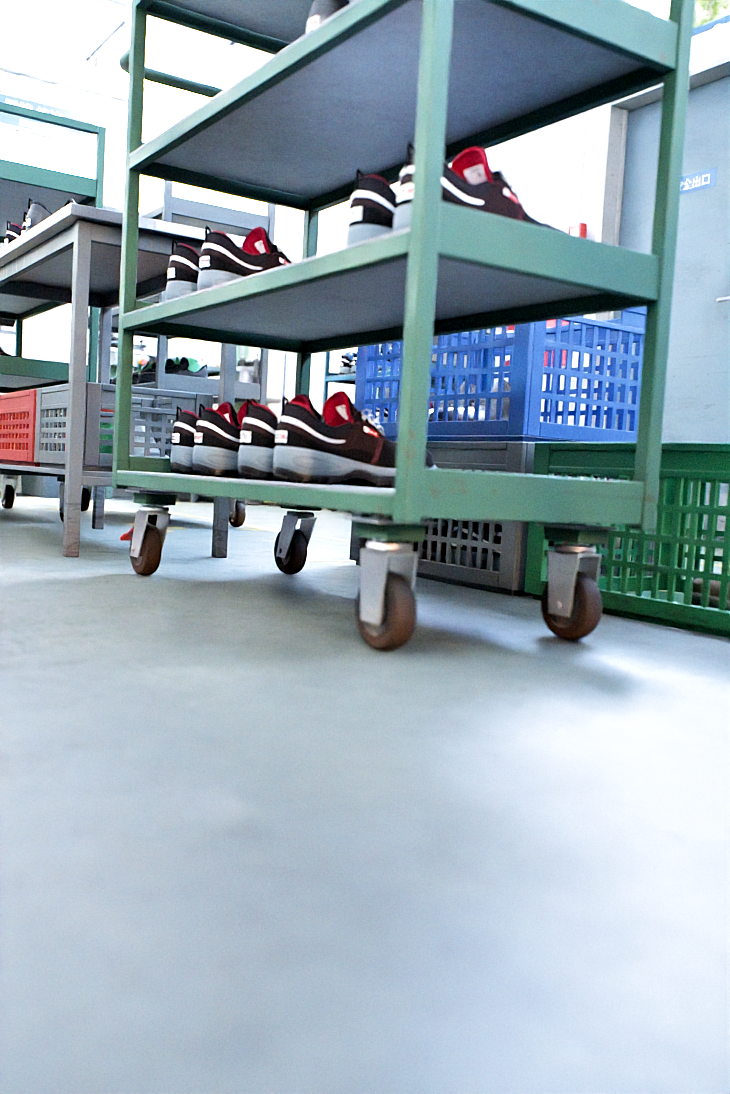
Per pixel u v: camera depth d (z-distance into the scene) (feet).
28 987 1.340
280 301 5.432
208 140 5.855
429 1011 1.338
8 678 3.195
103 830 1.926
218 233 5.679
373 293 5.037
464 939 1.555
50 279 9.582
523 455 6.317
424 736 2.772
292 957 1.465
